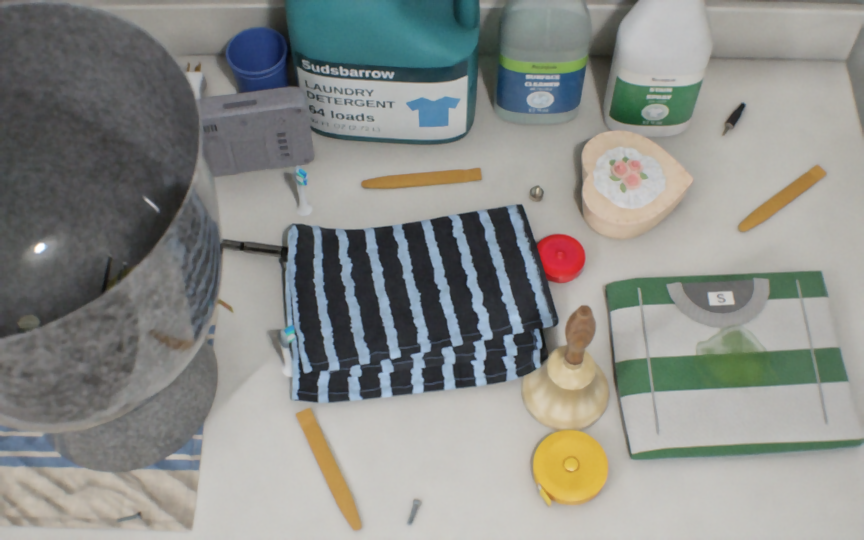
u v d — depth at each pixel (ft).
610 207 3.561
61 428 2.627
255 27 3.824
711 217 3.681
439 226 3.610
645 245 3.629
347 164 3.807
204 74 4.021
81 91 2.862
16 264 3.108
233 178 3.785
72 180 3.105
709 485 3.213
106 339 2.314
